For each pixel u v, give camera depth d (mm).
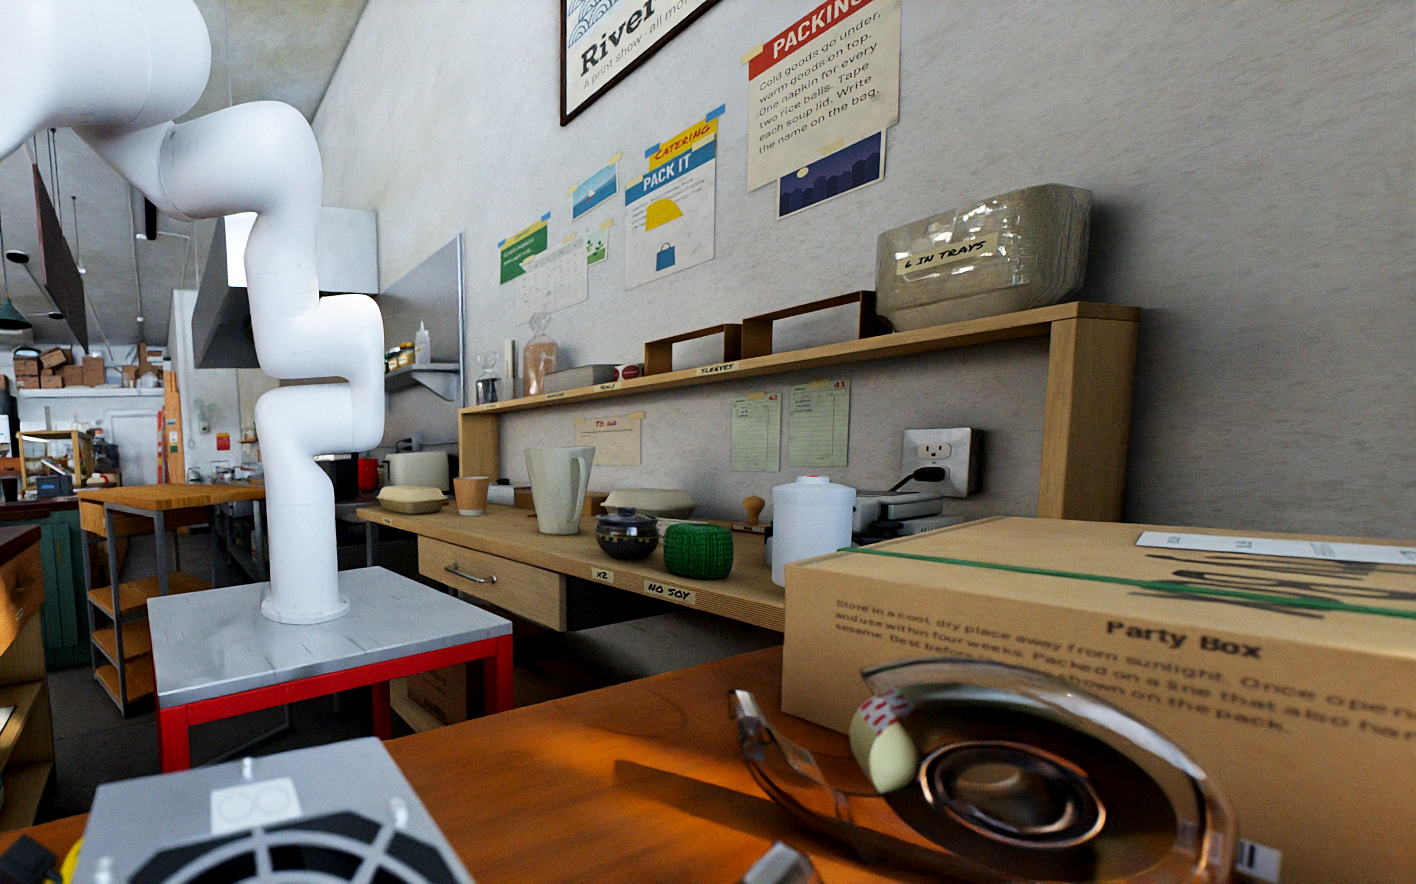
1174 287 596
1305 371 532
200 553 5367
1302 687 141
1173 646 158
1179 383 597
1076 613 173
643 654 1296
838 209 876
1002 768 191
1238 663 148
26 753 1524
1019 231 611
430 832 110
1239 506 569
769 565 679
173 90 339
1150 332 612
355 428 577
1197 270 582
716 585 621
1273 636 144
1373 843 134
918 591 207
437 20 1947
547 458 987
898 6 791
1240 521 569
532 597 903
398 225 2349
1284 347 541
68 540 2417
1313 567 201
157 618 640
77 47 271
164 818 119
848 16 845
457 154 1887
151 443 9164
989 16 709
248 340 4527
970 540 276
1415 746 129
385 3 2318
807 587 241
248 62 2823
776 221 962
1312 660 139
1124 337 606
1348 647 135
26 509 2398
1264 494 556
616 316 1301
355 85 2683
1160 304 605
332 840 109
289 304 515
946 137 754
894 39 797
